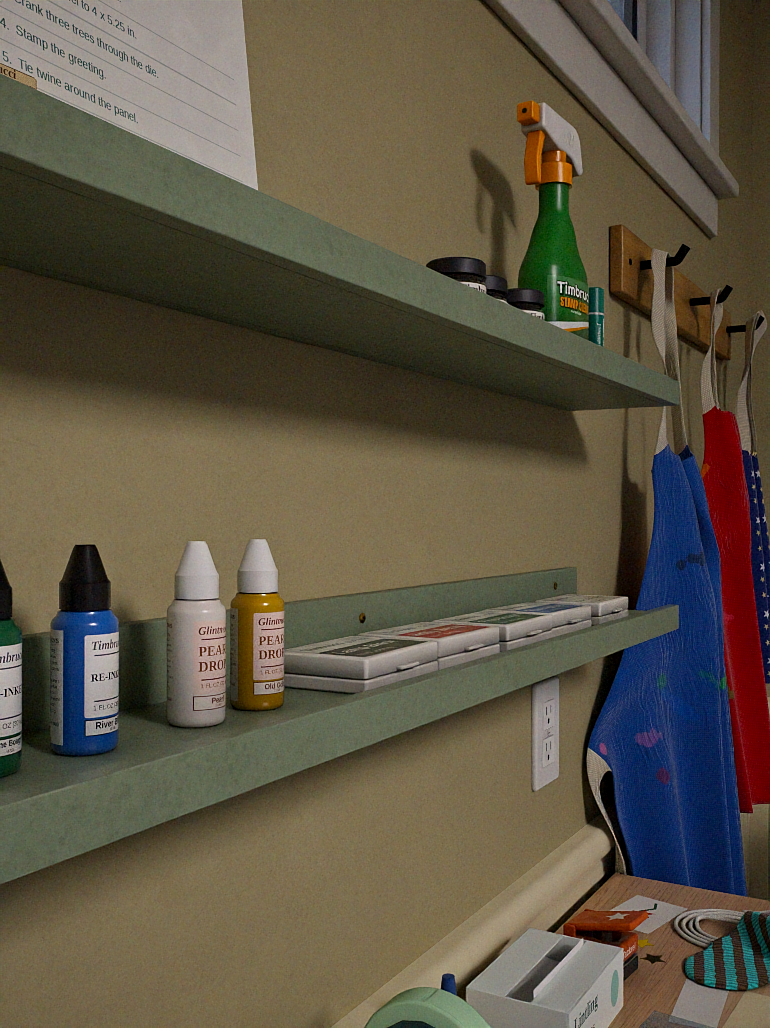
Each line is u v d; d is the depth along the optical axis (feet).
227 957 2.103
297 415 2.313
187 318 1.990
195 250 1.510
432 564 2.890
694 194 5.358
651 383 3.310
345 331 2.174
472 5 3.106
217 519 2.070
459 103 3.031
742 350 6.702
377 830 2.628
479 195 3.155
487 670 2.205
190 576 1.641
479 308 2.163
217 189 1.416
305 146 2.337
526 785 3.501
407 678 2.073
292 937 2.303
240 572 1.795
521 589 3.345
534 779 3.531
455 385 3.014
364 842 2.573
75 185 1.214
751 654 4.993
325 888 2.419
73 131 1.191
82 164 1.203
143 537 1.886
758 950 3.230
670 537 4.256
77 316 1.746
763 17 6.920
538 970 2.913
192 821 2.007
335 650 2.043
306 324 2.096
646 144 4.579
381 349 2.410
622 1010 2.890
